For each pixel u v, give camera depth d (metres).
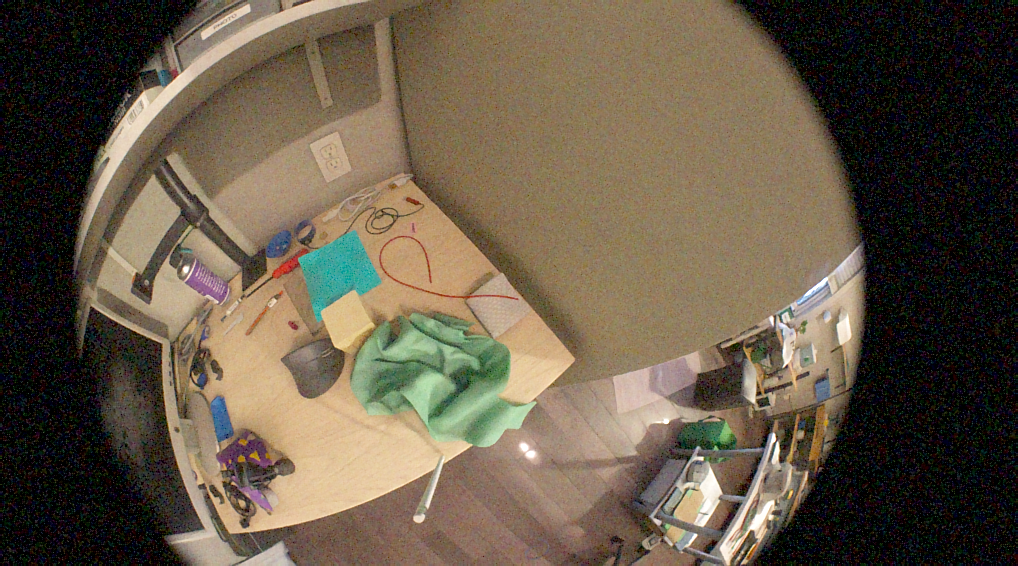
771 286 0.060
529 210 0.286
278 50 0.114
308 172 0.382
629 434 0.828
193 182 0.173
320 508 0.187
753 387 0.487
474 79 0.203
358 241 0.423
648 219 0.151
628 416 0.877
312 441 0.245
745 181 0.057
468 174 0.355
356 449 0.250
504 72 0.167
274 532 0.344
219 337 0.302
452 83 0.234
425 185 0.542
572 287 0.296
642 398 0.914
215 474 0.140
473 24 0.134
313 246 0.419
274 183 0.338
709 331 0.130
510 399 0.297
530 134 0.205
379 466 0.241
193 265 0.230
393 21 0.193
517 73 0.157
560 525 0.616
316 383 0.273
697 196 0.099
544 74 0.138
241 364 0.285
